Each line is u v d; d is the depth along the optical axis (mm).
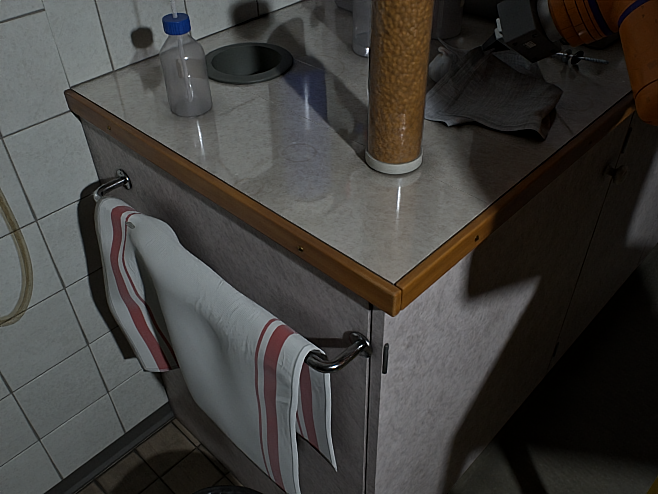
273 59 1025
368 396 757
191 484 1360
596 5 737
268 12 1153
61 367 1168
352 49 1022
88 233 1078
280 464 867
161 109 877
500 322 964
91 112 892
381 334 664
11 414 1130
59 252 1051
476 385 1025
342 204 697
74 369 1194
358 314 671
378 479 866
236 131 826
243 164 764
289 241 675
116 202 892
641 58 686
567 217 978
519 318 1036
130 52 983
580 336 1656
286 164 762
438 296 726
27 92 892
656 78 667
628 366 1577
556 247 1009
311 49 1025
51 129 943
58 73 913
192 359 889
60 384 1185
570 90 894
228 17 1091
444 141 795
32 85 892
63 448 1267
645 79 680
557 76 929
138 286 935
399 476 934
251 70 1053
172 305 829
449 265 650
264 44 1030
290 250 683
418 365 780
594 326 1682
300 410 847
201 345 848
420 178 732
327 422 799
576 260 1150
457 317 807
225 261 847
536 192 749
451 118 822
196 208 829
